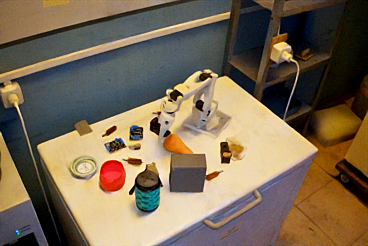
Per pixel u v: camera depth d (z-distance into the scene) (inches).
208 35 65.60
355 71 113.99
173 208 46.05
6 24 43.28
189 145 54.51
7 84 47.58
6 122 51.66
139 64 60.30
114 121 57.28
